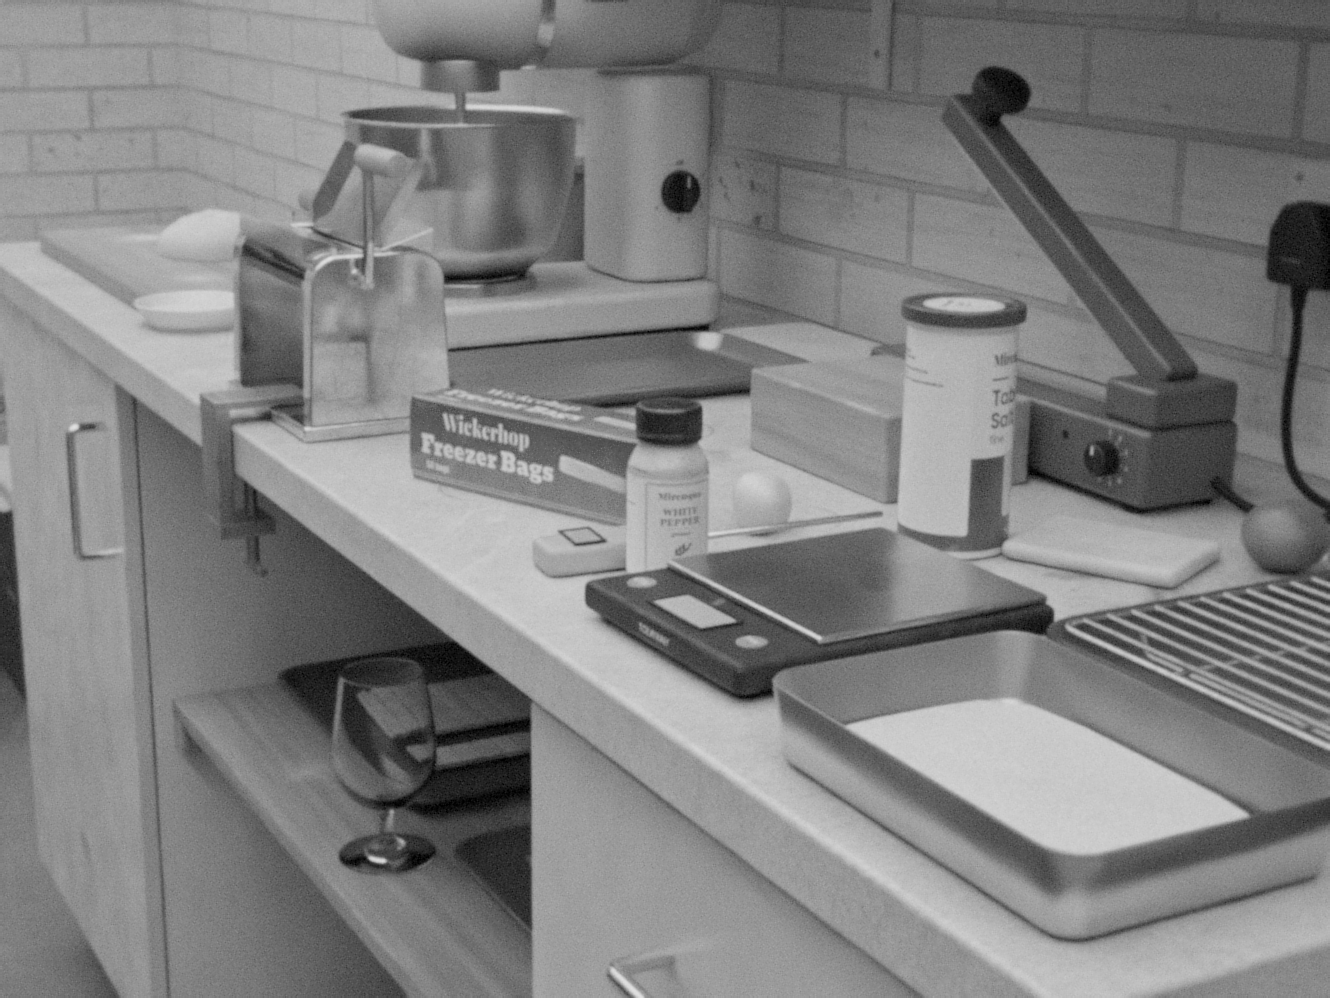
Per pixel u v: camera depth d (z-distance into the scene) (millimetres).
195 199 3814
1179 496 1345
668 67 2177
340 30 3036
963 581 1113
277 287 1643
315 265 1481
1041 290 1674
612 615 1100
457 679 2127
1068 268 1409
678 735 968
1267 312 1455
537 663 1098
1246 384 1482
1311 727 937
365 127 1799
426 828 1778
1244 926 787
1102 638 1086
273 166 3387
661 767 982
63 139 3750
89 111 3760
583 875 1132
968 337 1206
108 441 2019
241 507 2057
